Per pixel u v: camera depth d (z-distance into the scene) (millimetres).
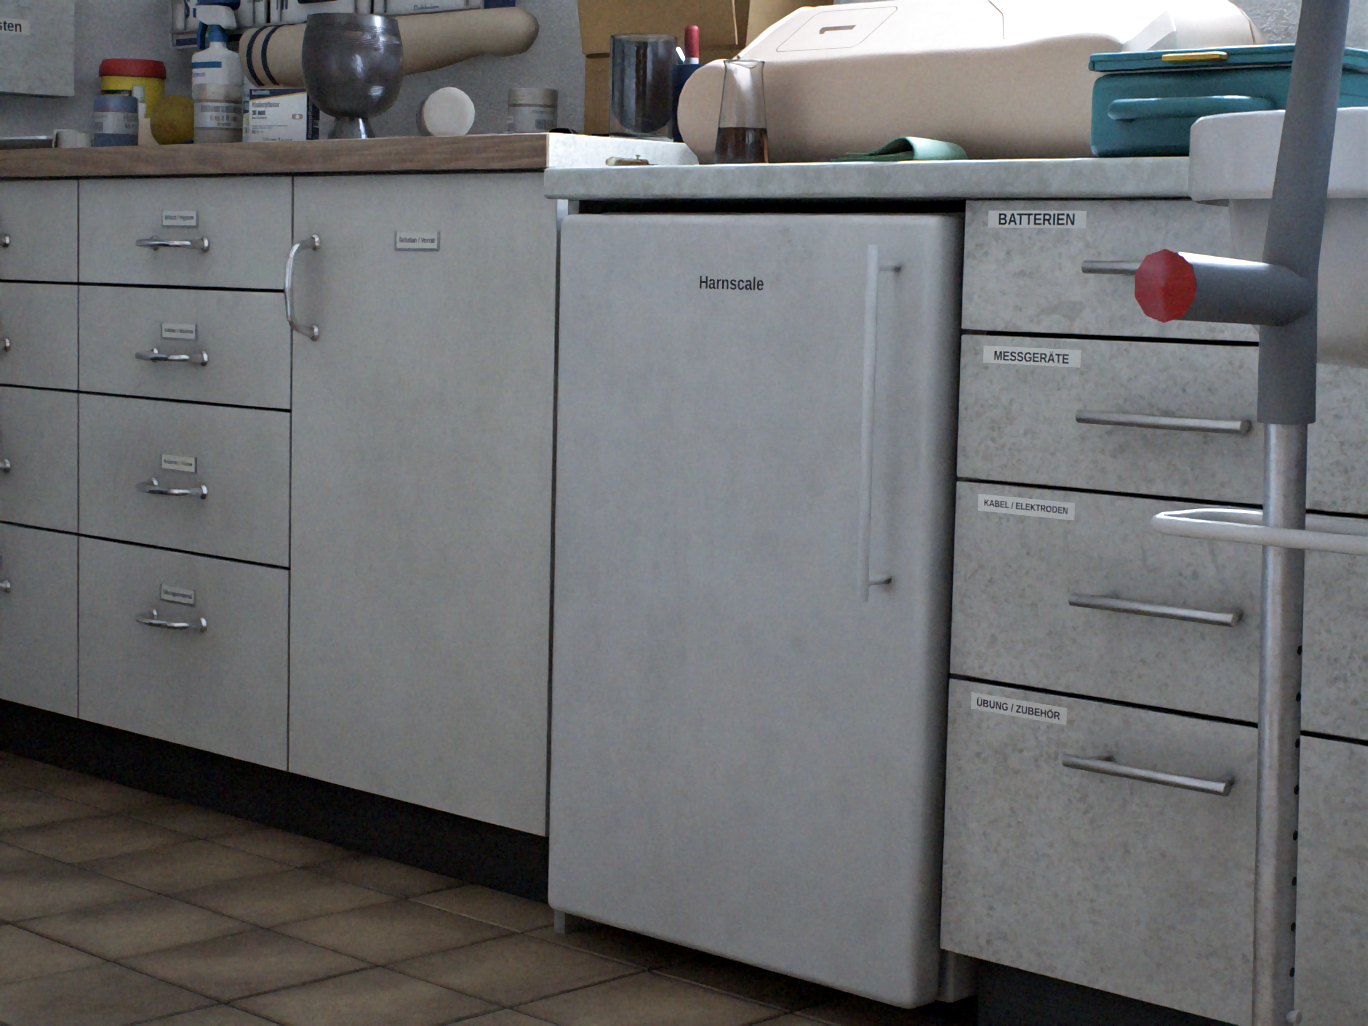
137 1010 2484
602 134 3044
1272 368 1280
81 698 3479
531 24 3291
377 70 3087
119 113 3442
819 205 2705
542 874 2937
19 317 3538
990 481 2374
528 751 2839
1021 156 2449
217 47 3871
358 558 3034
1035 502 2297
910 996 2405
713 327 2533
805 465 2456
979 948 2371
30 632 3562
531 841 2948
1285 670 1300
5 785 3524
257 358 3154
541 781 2826
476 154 2816
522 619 2834
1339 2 1276
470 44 3343
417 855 3096
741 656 2530
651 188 2589
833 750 2451
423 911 2891
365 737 3044
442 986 2599
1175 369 2186
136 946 2715
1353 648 2080
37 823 3293
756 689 2518
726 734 2550
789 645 2484
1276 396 1280
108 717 3434
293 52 3573
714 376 2535
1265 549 1299
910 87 2520
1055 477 2281
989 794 2353
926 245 2338
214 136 3241
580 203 2724
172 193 3263
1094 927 2278
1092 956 2281
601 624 2670
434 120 2968
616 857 2673
